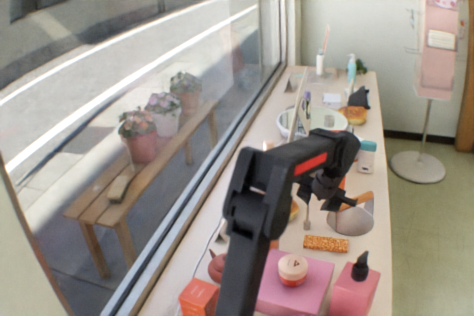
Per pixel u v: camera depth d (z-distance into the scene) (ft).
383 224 3.376
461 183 7.147
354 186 3.934
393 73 8.197
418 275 5.198
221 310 1.897
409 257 5.549
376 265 2.943
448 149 8.399
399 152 8.388
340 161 2.362
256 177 1.828
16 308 1.254
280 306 2.495
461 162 7.856
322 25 8.118
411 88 8.240
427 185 7.188
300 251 3.161
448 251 5.536
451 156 8.110
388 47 7.923
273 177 1.699
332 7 7.833
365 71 7.017
